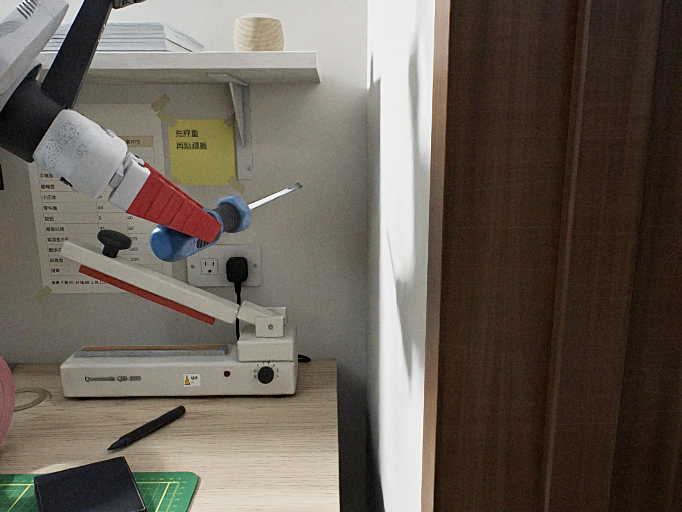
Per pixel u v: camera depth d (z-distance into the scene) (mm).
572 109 232
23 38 334
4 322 950
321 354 972
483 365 260
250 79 793
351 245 931
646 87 225
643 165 231
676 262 251
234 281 912
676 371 262
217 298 829
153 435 729
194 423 757
